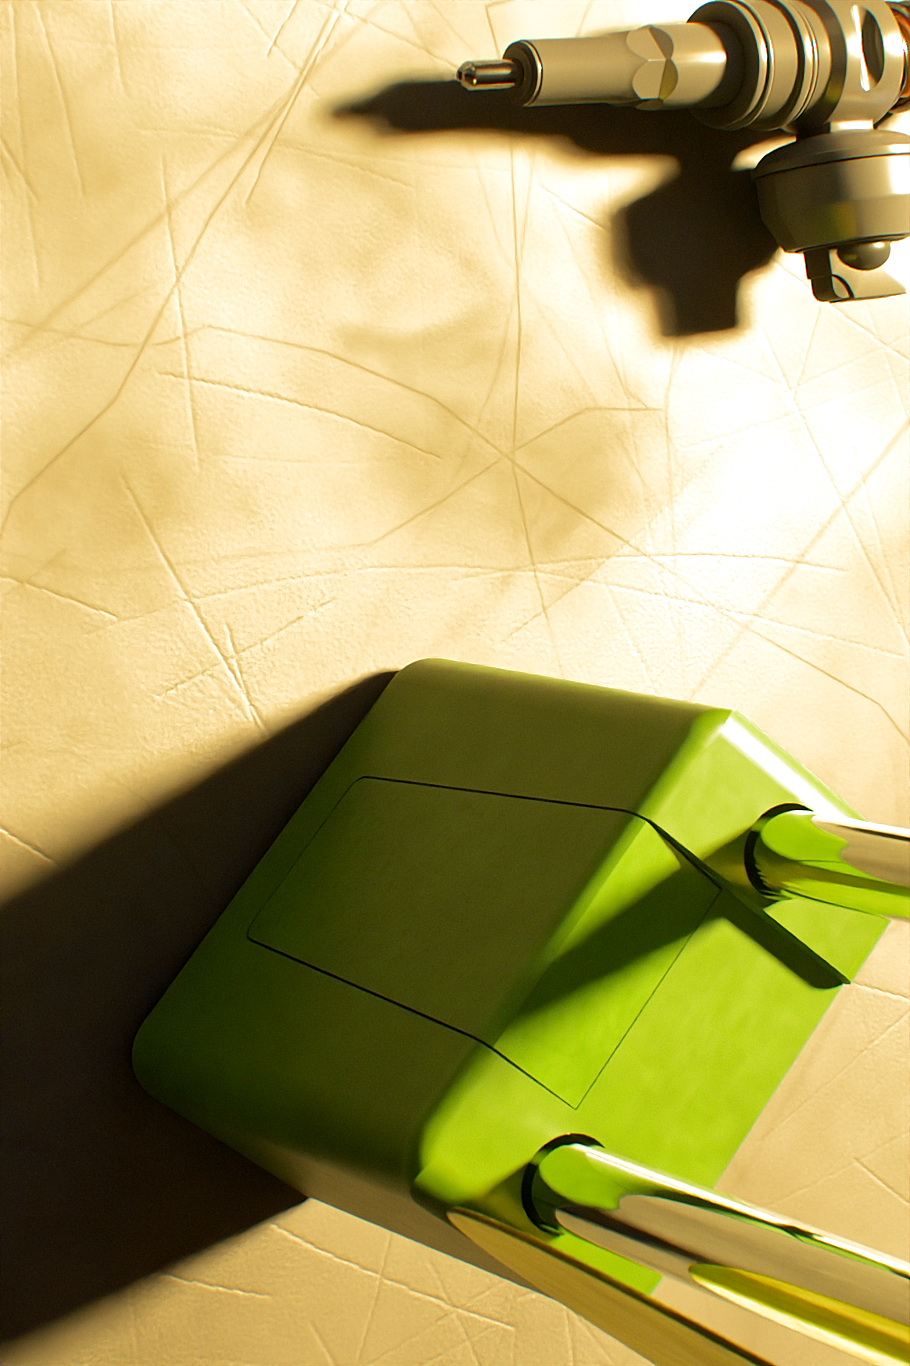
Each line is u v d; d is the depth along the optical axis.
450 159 0.201
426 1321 0.208
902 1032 0.231
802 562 0.221
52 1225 0.191
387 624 0.201
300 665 0.198
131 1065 0.193
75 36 0.184
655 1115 0.172
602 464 0.210
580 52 0.196
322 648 0.198
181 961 0.194
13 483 0.185
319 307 0.196
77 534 0.187
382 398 0.199
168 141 0.189
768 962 0.176
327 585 0.198
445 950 0.172
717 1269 0.149
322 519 0.197
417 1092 0.164
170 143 0.189
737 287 0.216
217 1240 0.198
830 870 0.165
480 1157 0.163
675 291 0.212
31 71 0.183
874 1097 0.230
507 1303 0.212
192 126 0.189
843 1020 0.228
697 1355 0.128
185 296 0.190
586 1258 0.168
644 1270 0.170
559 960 0.165
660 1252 0.154
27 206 0.183
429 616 0.203
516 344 0.205
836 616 0.224
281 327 0.194
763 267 0.217
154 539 0.190
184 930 0.194
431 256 0.201
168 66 0.188
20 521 0.185
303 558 0.197
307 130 0.194
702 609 0.216
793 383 0.219
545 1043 0.166
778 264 0.218
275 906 0.189
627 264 0.210
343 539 0.199
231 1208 0.198
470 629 0.205
